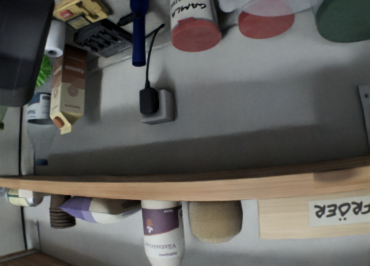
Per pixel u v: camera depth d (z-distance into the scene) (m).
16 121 0.779
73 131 0.638
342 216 0.197
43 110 0.530
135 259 0.497
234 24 0.438
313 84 0.372
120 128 0.554
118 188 0.269
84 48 0.547
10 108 0.757
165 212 0.324
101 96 0.599
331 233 0.201
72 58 0.520
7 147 0.730
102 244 0.547
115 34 0.479
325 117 0.357
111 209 0.337
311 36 0.378
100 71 0.614
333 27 0.267
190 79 0.483
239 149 0.422
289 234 0.222
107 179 0.347
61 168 0.650
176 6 0.364
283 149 0.386
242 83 0.432
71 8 0.356
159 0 0.401
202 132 0.458
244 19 0.310
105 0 0.380
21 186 0.384
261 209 0.241
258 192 0.198
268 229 0.234
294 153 0.376
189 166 0.463
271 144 0.396
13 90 0.094
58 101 0.489
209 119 0.455
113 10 0.415
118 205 0.355
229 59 0.449
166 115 0.452
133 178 0.348
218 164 0.437
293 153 0.377
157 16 0.453
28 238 0.727
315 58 0.373
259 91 0.416
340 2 0.212
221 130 0.441
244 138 0.420
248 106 0.423
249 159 0.411
